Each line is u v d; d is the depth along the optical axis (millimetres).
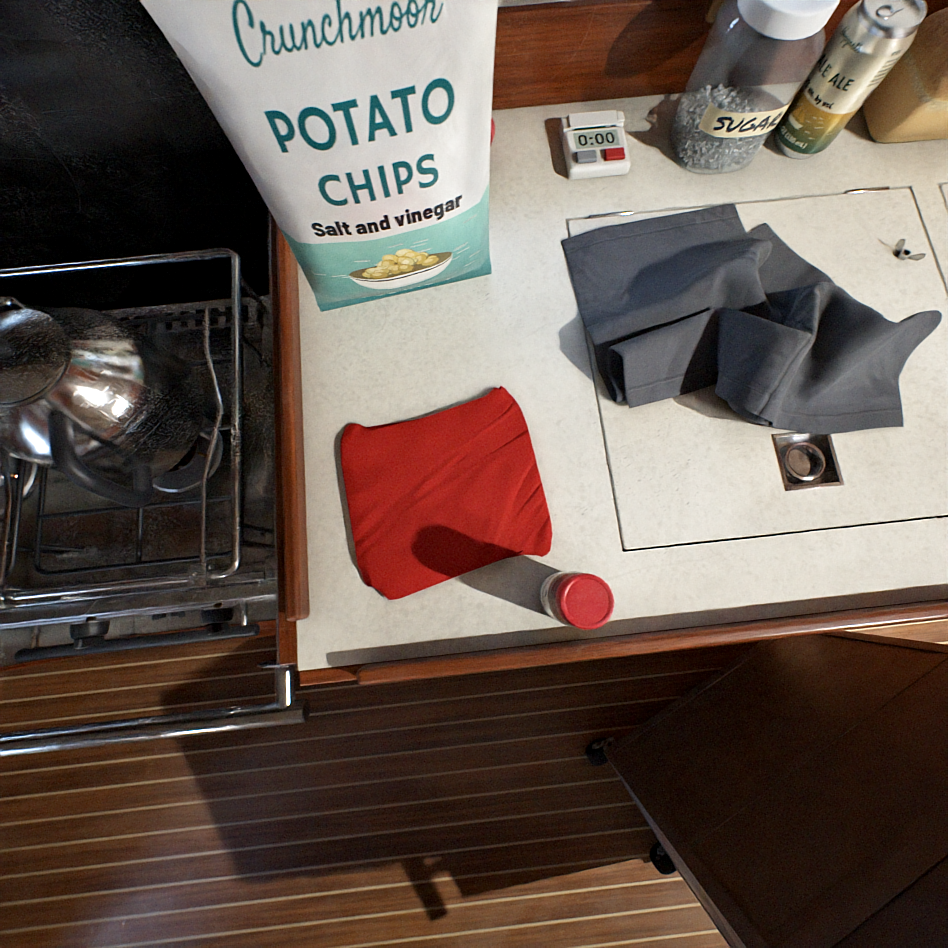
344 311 466
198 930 1128
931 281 470
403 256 379
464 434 431
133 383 409
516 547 411
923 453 434
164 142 509
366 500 419
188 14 221
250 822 1176
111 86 450
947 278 471
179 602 505
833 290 402
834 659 936
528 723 1220
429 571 406
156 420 436
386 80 256
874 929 475
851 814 605
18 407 370
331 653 400
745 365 397
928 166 499
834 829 600
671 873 1087
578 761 1201
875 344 394
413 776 1195
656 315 424
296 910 1136
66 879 1152
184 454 486
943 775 582
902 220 485
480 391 448
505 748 1208
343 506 426
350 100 260
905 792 590
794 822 643
